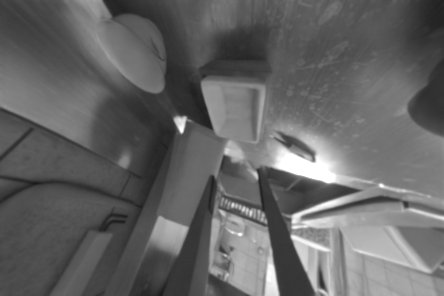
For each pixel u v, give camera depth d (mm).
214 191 133
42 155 249
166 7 178
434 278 2108
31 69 211
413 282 2129
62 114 241
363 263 2166
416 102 128
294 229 1887
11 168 228
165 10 181
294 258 73
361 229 1101
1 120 214
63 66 235
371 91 180
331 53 160
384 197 378
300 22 148
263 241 2531
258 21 157
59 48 229
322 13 139
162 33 206
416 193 316
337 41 152
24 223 250
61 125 242
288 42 163
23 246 256
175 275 85
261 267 2403
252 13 154
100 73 278
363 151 260
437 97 118
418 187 296
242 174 922
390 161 261
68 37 236
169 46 218
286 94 215
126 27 158
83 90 260
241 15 158
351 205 461
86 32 253
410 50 147
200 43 197
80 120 263
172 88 292
